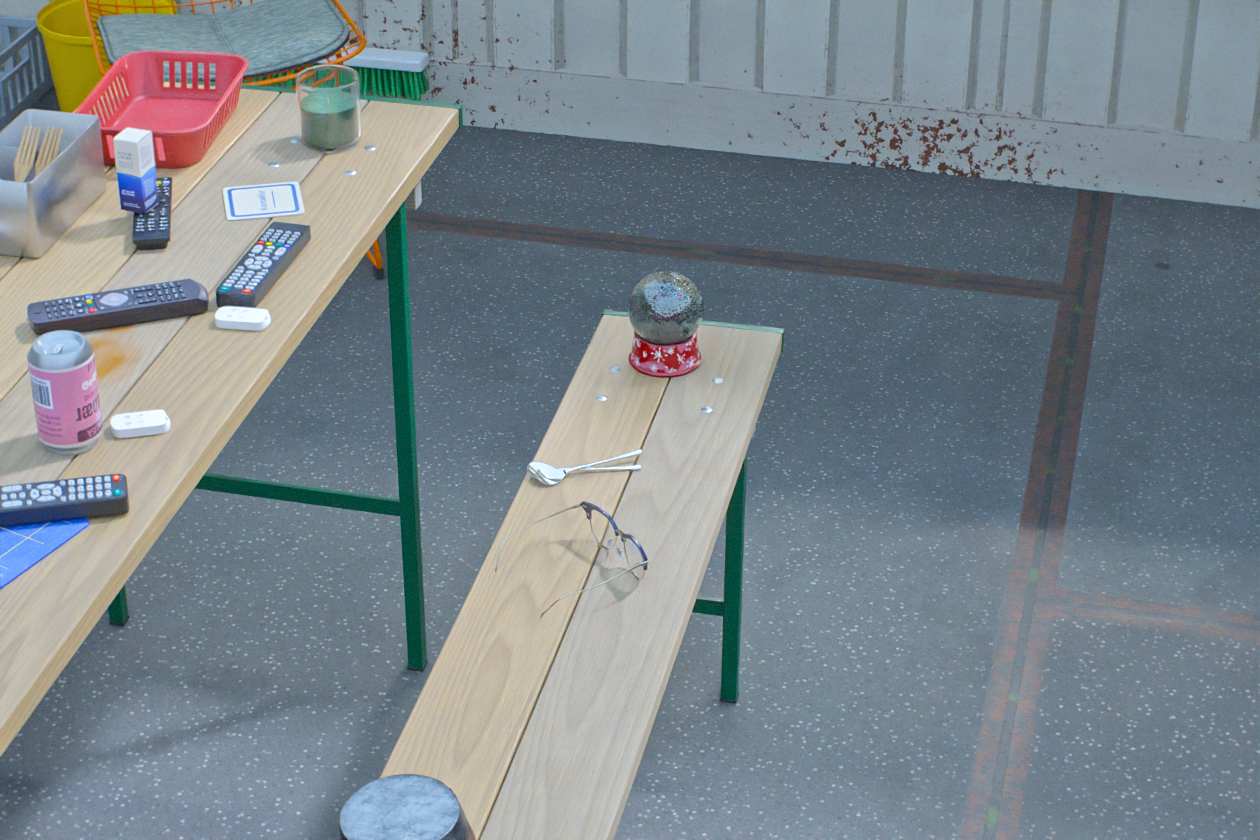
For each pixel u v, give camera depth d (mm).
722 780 3213
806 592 3591
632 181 4813
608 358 3235
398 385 3178
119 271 2794
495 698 2594
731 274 4470
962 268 4499
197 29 4254
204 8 5068
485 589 2770
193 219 2912
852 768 3236
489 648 2672
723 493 2949
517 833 2404
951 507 3793
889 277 4465
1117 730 3308
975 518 3766
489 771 2487
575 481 2970
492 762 2500
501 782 2478
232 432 2529
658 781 3210
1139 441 3969
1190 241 4607
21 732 3283
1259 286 4450
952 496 3821
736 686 3344
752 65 4855
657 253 4542
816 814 3153
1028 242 4596
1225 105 4650
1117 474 3880
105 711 3327
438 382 4119
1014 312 4352
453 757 2507
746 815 3151
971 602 3570
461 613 2729
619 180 4817
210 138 3074
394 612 3539
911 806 3168
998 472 3883
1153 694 3378
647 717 2568
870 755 3260
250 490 3330
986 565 3654
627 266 4495
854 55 4794
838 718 3330
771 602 3568
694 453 3029
